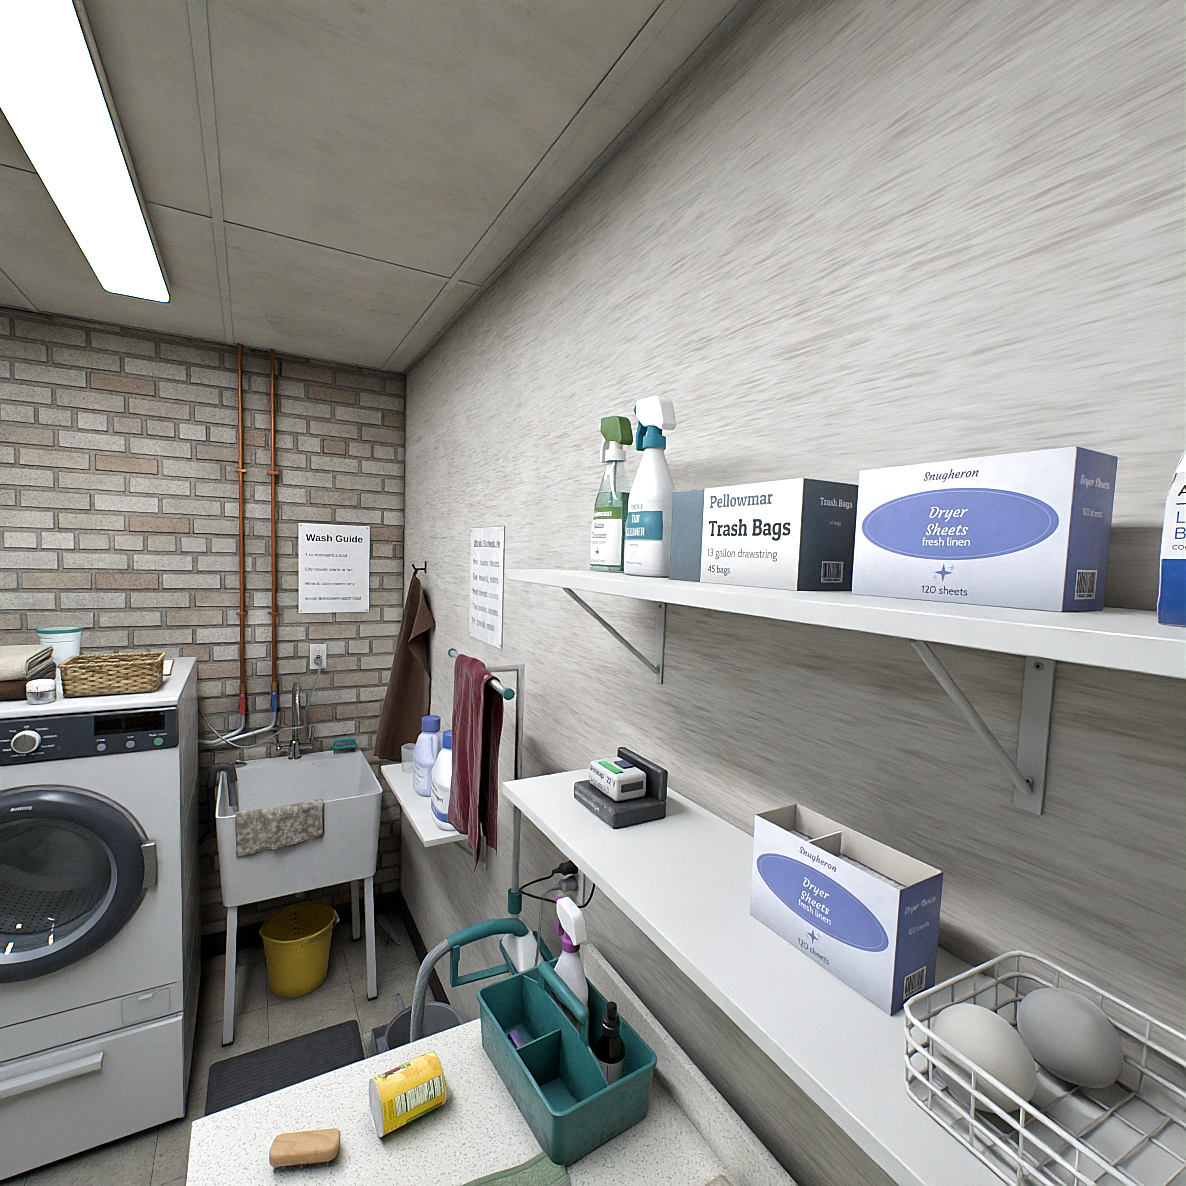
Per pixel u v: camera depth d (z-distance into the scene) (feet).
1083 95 1.766
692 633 3.341
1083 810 1.777
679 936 2.157
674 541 2.605
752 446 2.935
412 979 8.344
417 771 6.685
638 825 3.028
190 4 2.999
